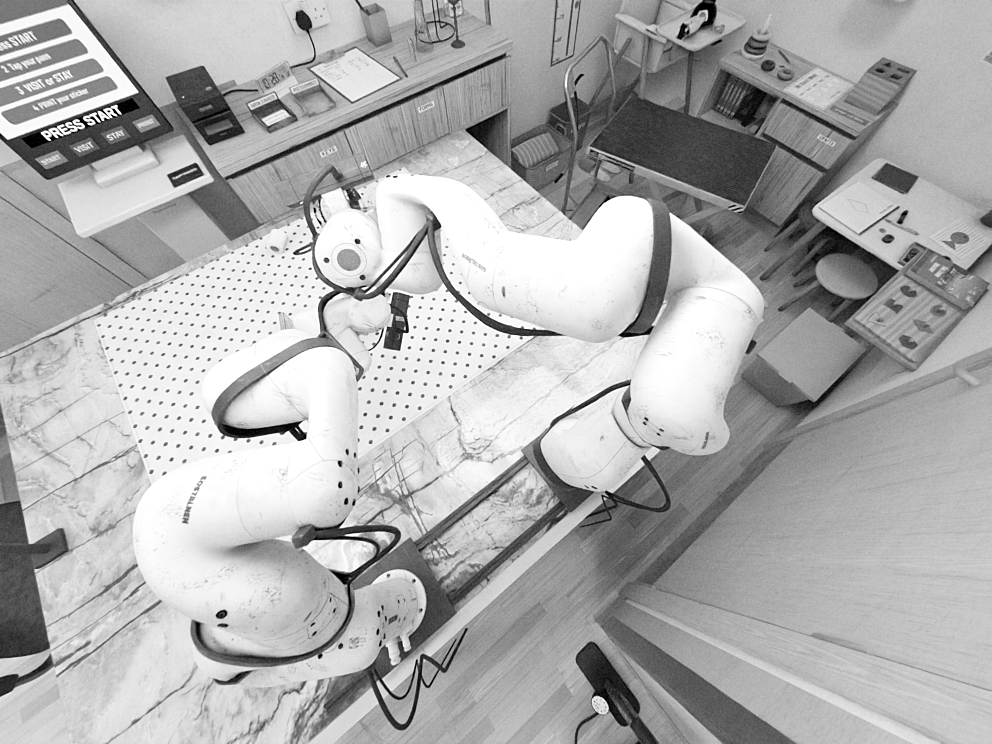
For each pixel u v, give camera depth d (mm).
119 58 1085
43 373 1026
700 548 1274
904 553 614
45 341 1070
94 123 1106
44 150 1080
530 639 1423
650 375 330
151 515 308
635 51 2058
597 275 303
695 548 1307
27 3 942
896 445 912
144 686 731
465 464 906
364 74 1426
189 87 1184
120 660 749
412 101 1454
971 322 1206
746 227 2299
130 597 796
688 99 2355
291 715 710
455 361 1025
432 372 1011
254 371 365
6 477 1702
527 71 2148
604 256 308
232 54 1345
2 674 1398
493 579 833
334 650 474
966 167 1681
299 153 1337
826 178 1963
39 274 1448
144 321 1094
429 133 1596
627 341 1045
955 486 656
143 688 730
